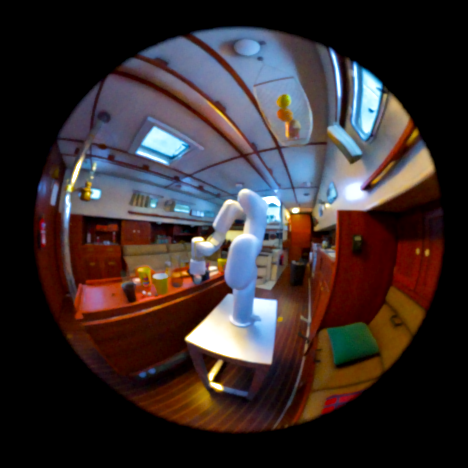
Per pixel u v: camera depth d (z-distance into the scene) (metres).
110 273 1.147
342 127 0.362
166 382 0.247
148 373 0.247
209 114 0.589
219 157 1.196
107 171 0.953
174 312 0.495
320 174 1.312
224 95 0.427
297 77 0.221
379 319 0.269
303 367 0.410
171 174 1.525
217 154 1.136
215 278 0.833
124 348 0.187
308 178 1.502
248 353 0.274
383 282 0.374
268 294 1.963
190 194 2.563
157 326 0.389
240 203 0.475
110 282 0.435
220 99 0.459
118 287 0.436
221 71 0.238
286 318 1.231
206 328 0.400
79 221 0.692
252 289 0.461
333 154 0.705
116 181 1.210
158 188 1.950
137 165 1.092
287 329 1.016
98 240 1.131
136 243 1.809
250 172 1.546
